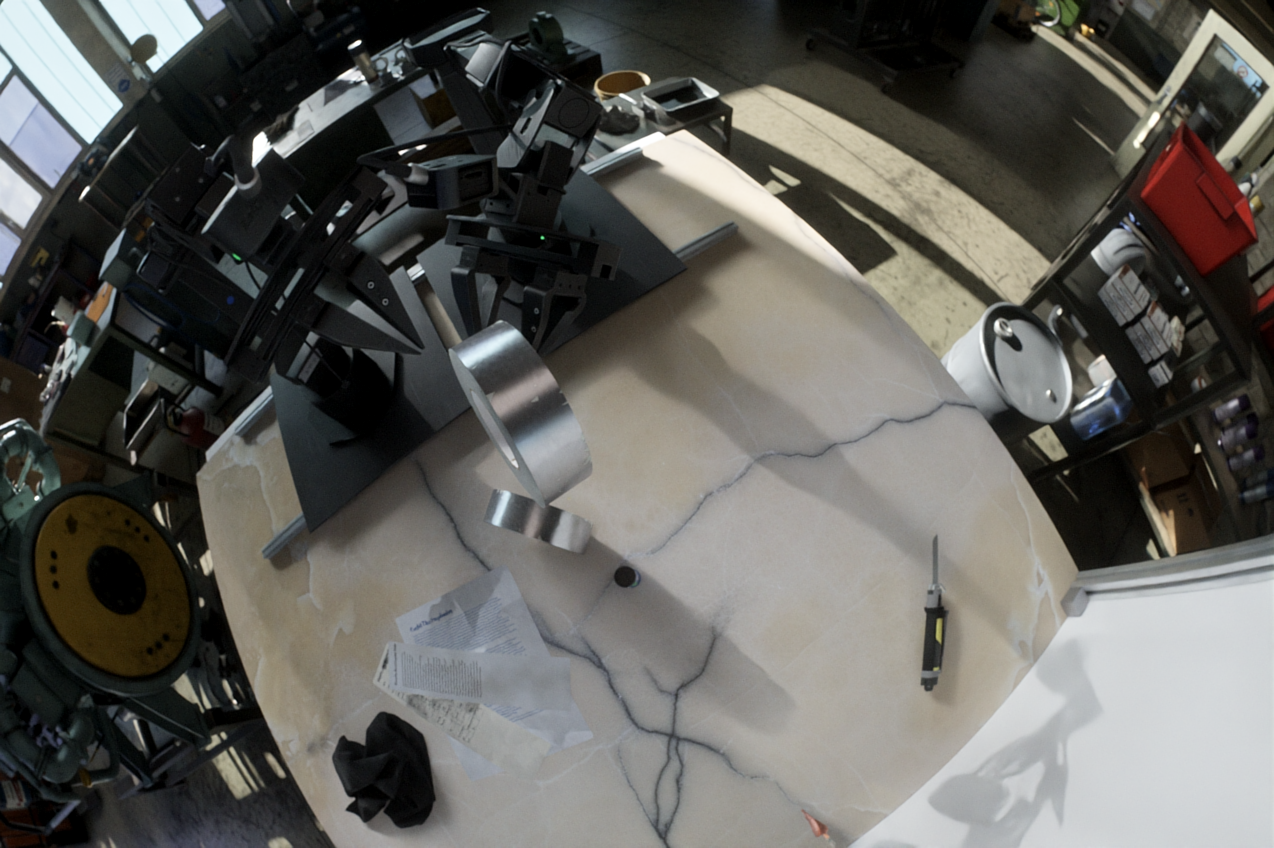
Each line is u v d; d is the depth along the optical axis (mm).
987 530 586
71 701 452
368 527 668
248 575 658
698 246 746
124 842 978
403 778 521
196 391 1908
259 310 205
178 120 2227
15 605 399
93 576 692
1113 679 324
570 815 520
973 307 1653
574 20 2723
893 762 501
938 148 1989
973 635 542
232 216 121
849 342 695
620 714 564
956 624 551
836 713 536
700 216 792
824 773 510
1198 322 837
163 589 1003
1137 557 1231
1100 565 1262
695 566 616
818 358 691
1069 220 1805
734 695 560
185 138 2377
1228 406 724
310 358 585
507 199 274
